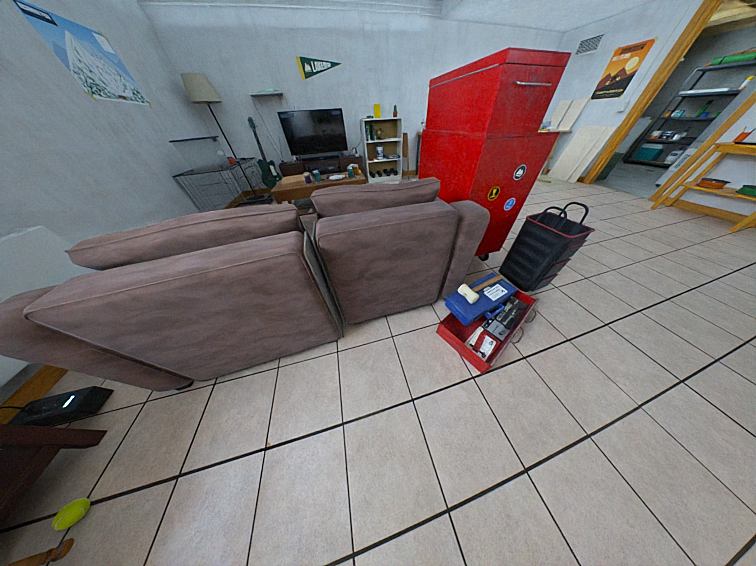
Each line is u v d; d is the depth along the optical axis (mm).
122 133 1332
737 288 1089
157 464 603
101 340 467
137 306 442
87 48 1187
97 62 1235
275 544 476
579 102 2720
